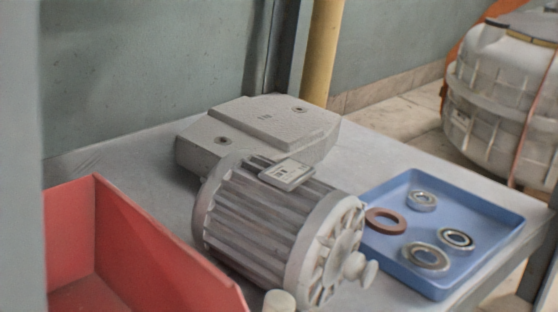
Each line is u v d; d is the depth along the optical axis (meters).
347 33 1.570
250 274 0.674
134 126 1.170
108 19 1.038
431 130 1.659
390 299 0.711
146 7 1.085
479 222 0.877
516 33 1.260
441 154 1.509
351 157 1.063
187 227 0.829
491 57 1.261
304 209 0.635
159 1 1.101
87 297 0.680
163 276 0.593
